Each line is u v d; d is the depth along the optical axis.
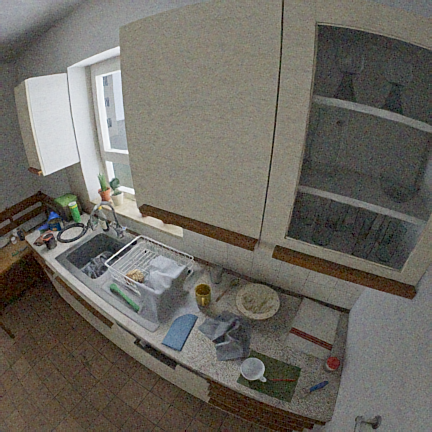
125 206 1.619
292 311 1.034
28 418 0.863
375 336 0.598
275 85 0.425
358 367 0.610
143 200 0.823
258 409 0.761
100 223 1.675
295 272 1.050
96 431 0.974
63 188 1.899
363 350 0.640
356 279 0.517
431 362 0.265
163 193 0.751
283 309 1.047
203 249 1.285
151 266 1.171
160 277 1.033
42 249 1.350
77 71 1.189
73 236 1.509
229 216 0.664
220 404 1.024
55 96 1.135
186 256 1.377
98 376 1.369
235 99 0.483
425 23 0.192
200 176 0.643
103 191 1.665
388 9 0.220
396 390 0.331
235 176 0.589
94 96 1.354
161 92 0.560
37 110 1.058
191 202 0.709
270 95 0.441
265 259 1.101
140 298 1.089
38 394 1.078
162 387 1.374
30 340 1.485
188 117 0.564
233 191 0.615
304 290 1.077
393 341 0.468
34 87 0.970
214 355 0.840
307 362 0.793
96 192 1.731
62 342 1.562
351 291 0.939
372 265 0.509
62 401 1.102
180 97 0.543
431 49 0.218
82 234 1.508
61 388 1.195
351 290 0.936
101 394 1.243
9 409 0.847
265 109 0.463
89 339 1.648
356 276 0.515
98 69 1.215
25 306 1.799
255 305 1.049
